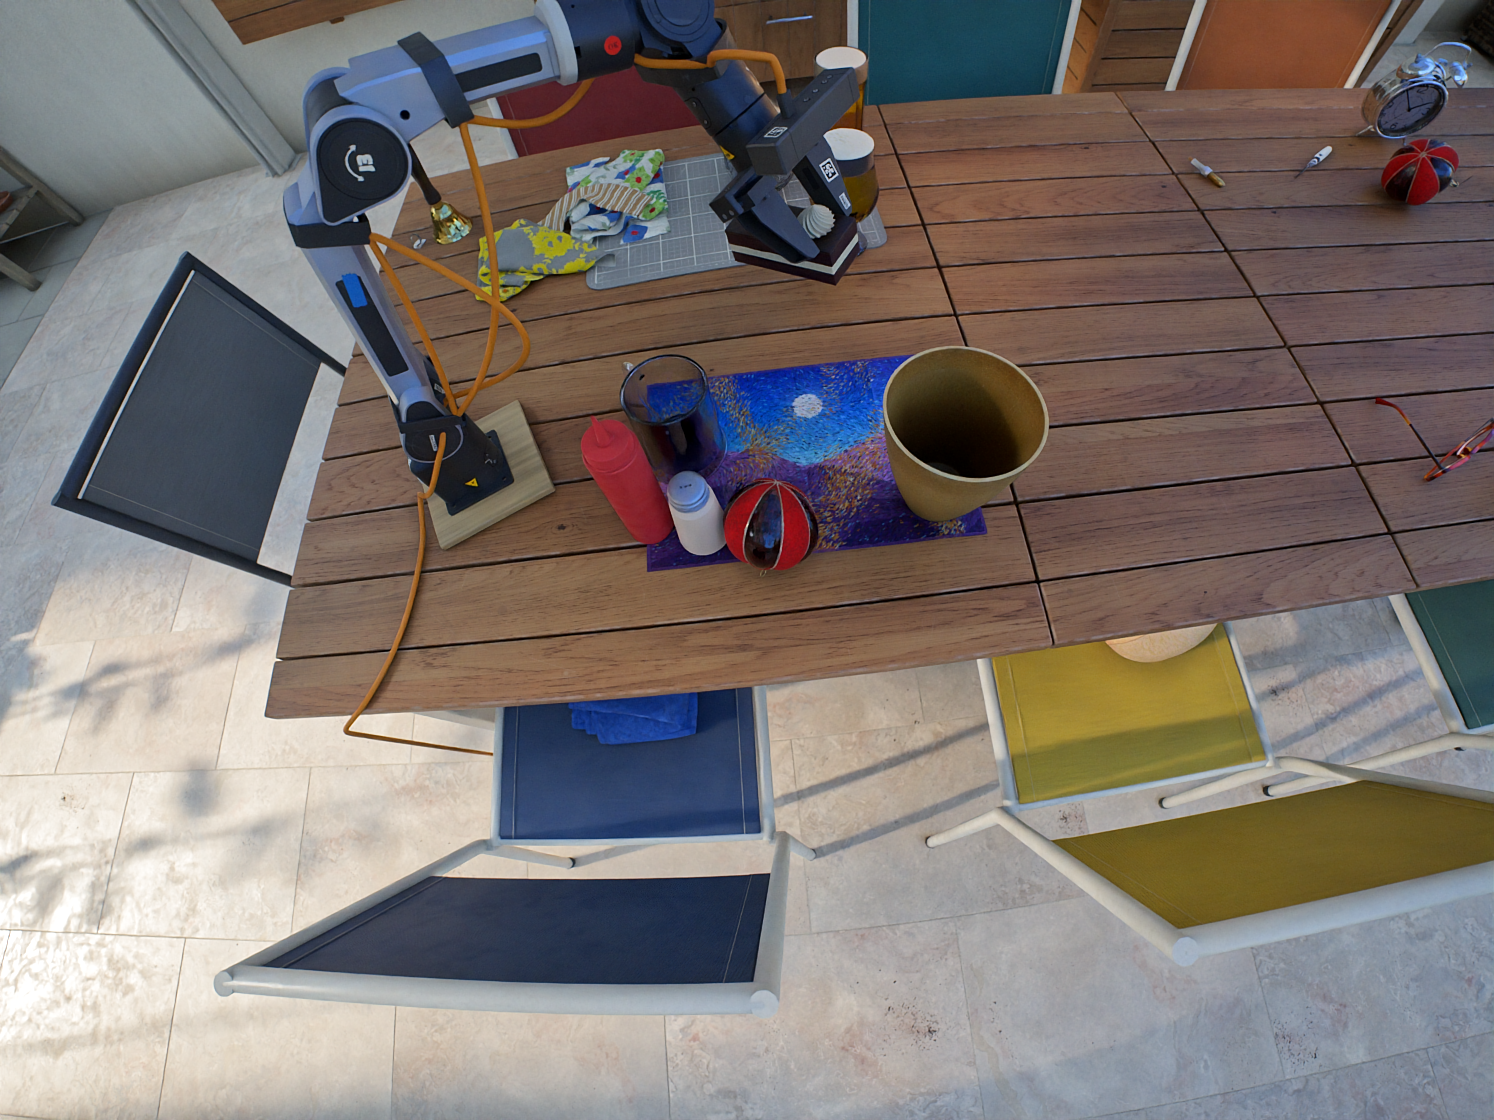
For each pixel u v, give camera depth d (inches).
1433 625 32.31
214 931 46.32
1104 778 31.23
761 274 31.91
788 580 24.72
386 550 26.93
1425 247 29.83
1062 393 27.35
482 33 14.08
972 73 44.02
